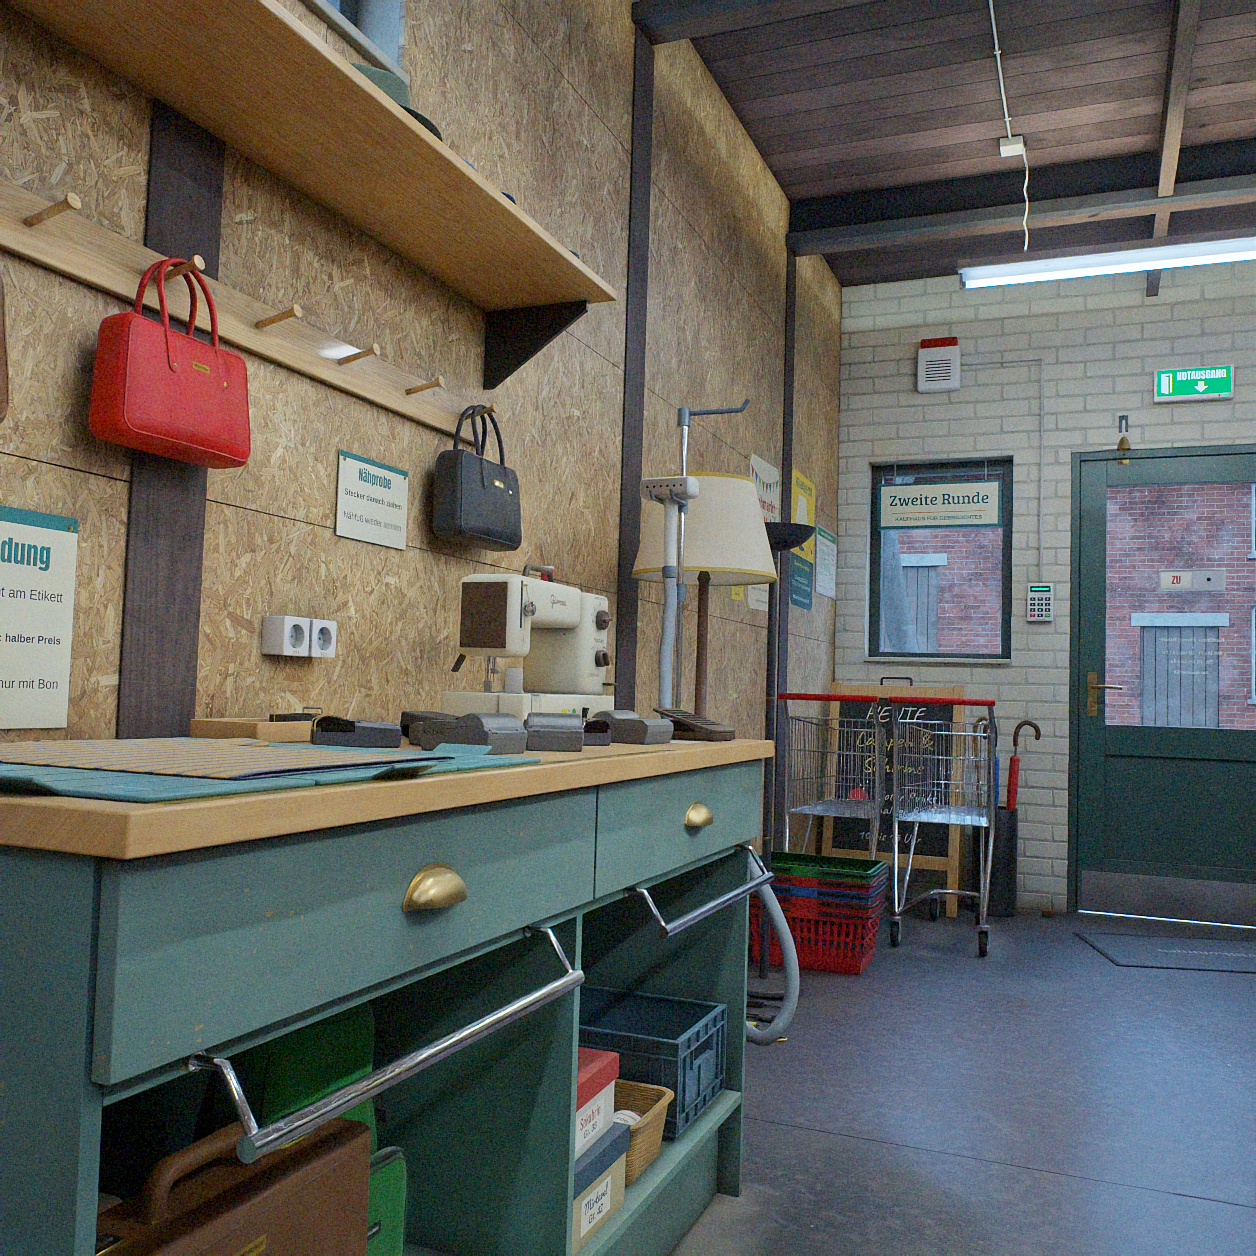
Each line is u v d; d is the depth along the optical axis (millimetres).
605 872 1504
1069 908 5184
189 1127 1627
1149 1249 1987
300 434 1867
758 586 4387
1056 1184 2249
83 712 1470
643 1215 1815
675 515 2533
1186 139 4147
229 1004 851
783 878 3984
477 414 2293
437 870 1106
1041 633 5300
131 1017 764
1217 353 5079
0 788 838
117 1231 910
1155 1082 2876
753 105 4013
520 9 2562
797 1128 2506
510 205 1910
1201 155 4182
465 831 1169
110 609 1509
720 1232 2009
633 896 2273
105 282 1475
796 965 2257
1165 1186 2252
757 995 3552
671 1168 1806
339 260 1959
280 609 1825
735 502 2938
